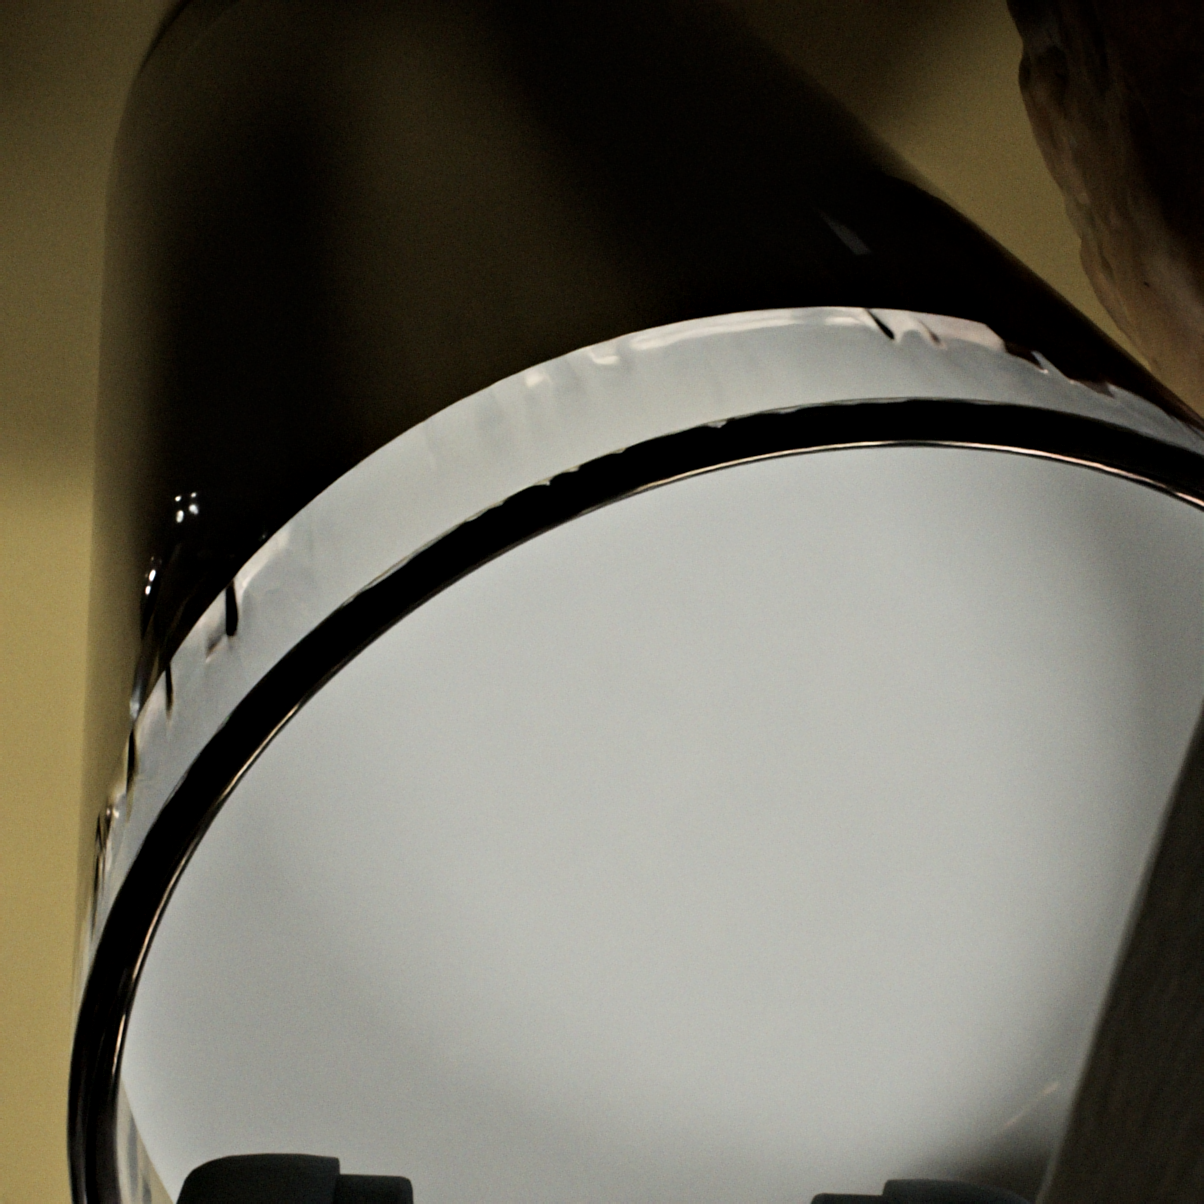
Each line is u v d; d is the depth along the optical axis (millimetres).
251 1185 153
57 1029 366
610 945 220
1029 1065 231
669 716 213
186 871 211
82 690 349
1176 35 273
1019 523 212
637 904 219
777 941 222
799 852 220
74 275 329
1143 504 213
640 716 213
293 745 209
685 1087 226
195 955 214
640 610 210
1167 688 219
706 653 212
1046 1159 235
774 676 213
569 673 211
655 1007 223
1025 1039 230
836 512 209
